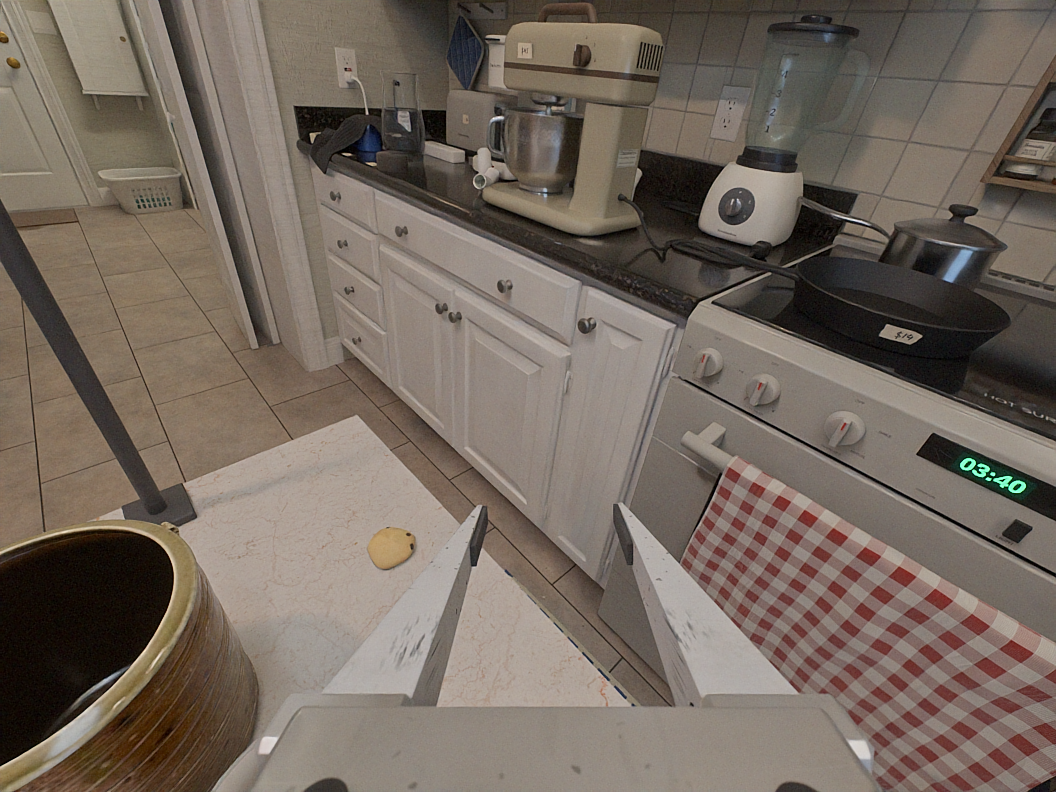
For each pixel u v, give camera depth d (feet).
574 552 3.868
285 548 1.681
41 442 5.093
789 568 2.032
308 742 0.197
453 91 5.082
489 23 5.239
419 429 5.808
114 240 10.134
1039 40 2.492
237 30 4.423
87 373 1.371
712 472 2.442
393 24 5.316
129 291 8.214
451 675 1.379
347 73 5.178
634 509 2.998
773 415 2.101
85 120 11.157
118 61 10.805
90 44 10.394
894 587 1.731
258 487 1.901
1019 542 1.598
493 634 1.489
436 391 4.810
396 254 4.489
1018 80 2.590
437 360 4.568
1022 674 1.525
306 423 5.721
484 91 5.120
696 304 2.279
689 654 0.315
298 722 0.207
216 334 7.267
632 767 0.182
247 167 5.429
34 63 10.216
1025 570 1.601
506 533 4.619
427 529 1.801
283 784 0.180
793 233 3.519
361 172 4.296
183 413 5.681
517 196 3.240
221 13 4.386
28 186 11.038
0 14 9.653
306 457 2.064
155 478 4.815
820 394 1.919
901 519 1.839
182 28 5.034
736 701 0.264
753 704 0.262
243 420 5.668
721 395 2.263
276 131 4.989
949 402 1.668
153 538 1.027
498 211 3.315
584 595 4.138
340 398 6.191
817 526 1.880
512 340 3.512
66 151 11.160
